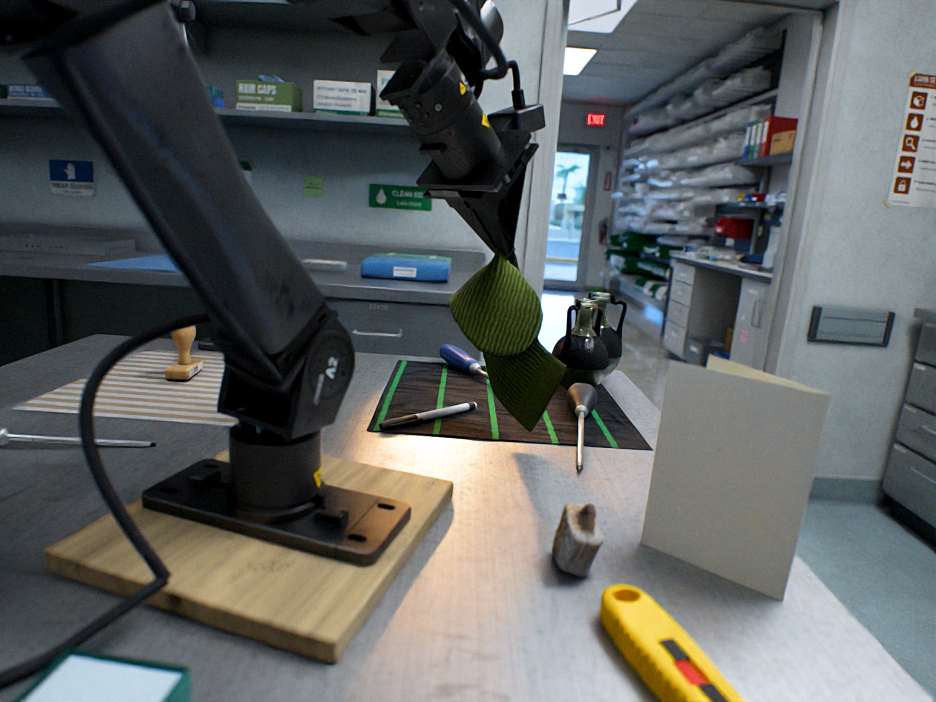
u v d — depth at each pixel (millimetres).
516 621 357
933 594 1949
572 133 9393
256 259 339
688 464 423
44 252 2128
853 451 2559
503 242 593
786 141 4219
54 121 2279
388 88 481
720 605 384
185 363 775
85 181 2330
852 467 2577
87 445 316
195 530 400
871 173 2288
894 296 2400
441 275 1985
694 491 423
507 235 600
